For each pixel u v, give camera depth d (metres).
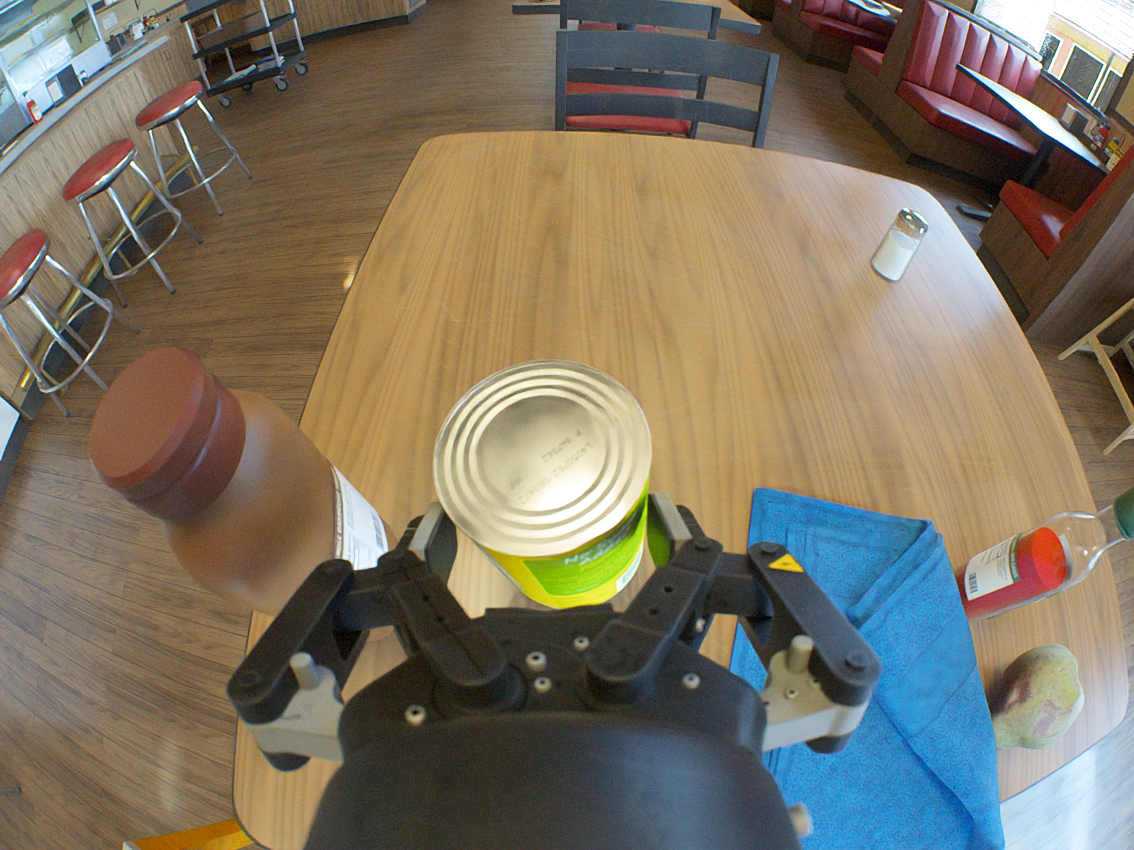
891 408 0.343
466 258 0.421
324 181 1.845
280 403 1.230
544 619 0.105
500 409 0.175
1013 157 1.785
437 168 0.510
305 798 0.201
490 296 0.395
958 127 1.763
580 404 0.172
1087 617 0.235
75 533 0.980
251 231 1.678
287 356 1.317
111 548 0.973
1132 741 0.573
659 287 0.403
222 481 0.118
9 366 1.034
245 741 0.214
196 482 0.109
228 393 0.127
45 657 0.760
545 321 0.381
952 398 0.350
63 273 0.987
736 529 0.294
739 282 0.410
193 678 0.831
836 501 0.303
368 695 0.080
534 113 2.134
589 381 0.177
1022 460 0.317
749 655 0.247
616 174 0.499
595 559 0.164
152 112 1.234
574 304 0.390
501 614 0.108
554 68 2.539
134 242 1.717
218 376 1.283
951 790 0.181
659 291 0.400
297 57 2.608
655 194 0.479
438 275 0.409
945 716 0.194
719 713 0.074
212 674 0.844
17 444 1.098
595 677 0.077
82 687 0.749
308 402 0.341
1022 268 1.389
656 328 0.378
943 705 0.199
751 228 0.454
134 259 1.669
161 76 2.795
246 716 0.072
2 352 0.988
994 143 1.760
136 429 0.098
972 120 1.740
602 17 0.878
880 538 0.277
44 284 1.174
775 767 0.208
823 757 0.206
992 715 0.194
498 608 0.111
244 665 0.081
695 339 0.373
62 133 1.033
